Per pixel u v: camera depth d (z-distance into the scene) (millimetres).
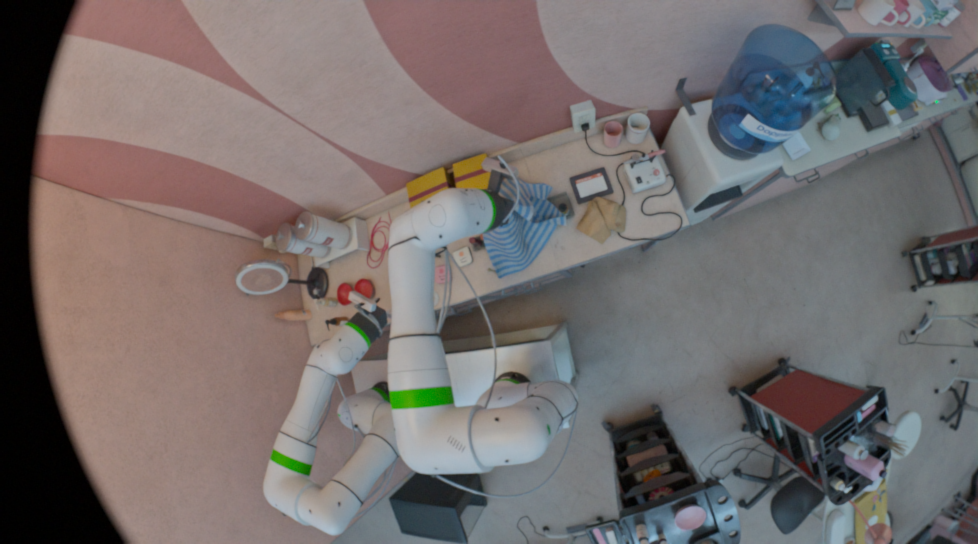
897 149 2061
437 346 522
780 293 1816
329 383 658
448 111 748
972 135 1682
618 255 1870
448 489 1321
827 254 1867
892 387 1636
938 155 2069
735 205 1487
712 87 1080
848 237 1892
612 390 1703
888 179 1996
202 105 298
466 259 1027
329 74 457
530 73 731
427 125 764
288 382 764
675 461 1163
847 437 826
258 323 724
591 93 907
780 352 1735
